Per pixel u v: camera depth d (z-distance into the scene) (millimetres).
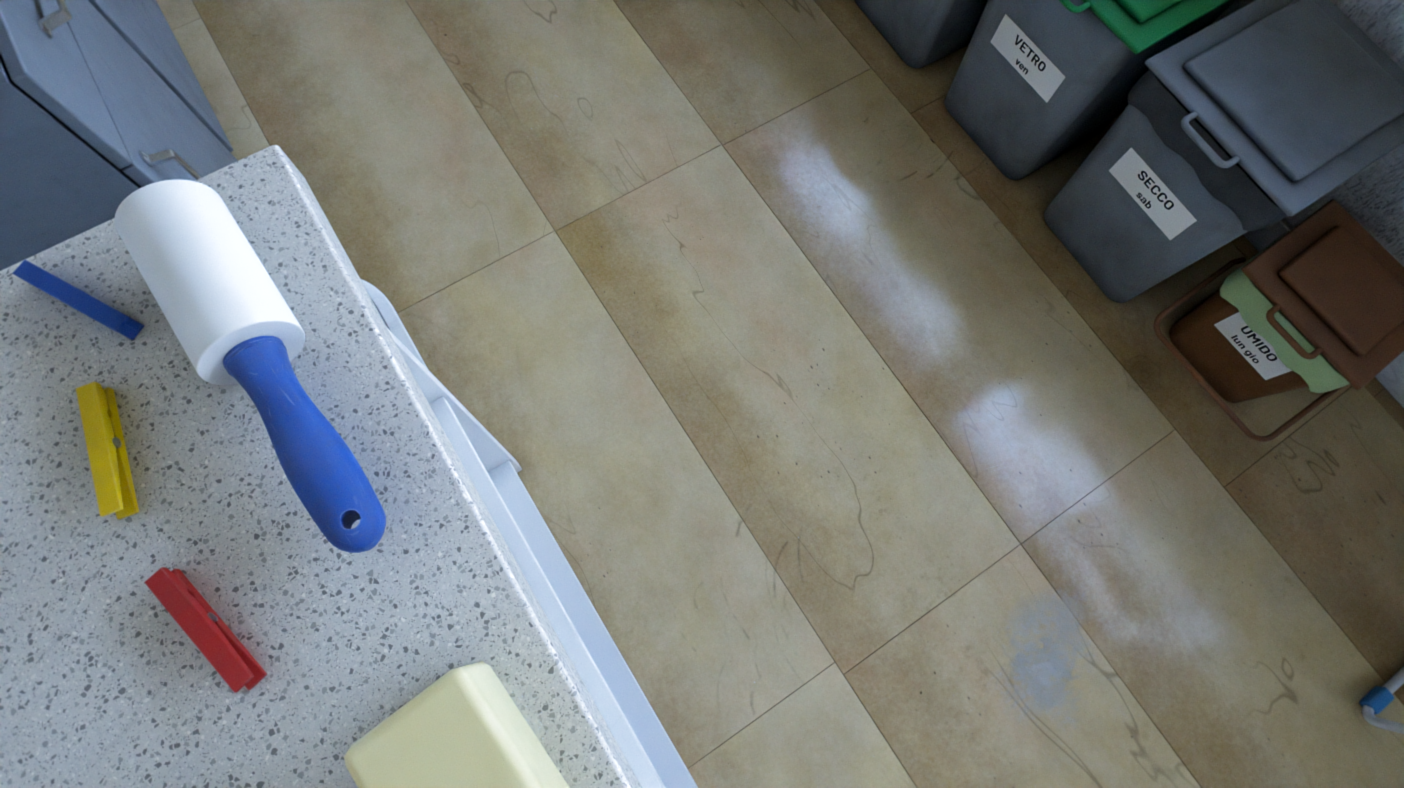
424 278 1384
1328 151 1033
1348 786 1183
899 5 1513
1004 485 1314
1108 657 1229
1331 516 1326
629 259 1417
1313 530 1316
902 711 1187
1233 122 1057
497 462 1161
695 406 1331
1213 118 1057
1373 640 1259
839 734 1171
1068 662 1223
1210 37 1105
